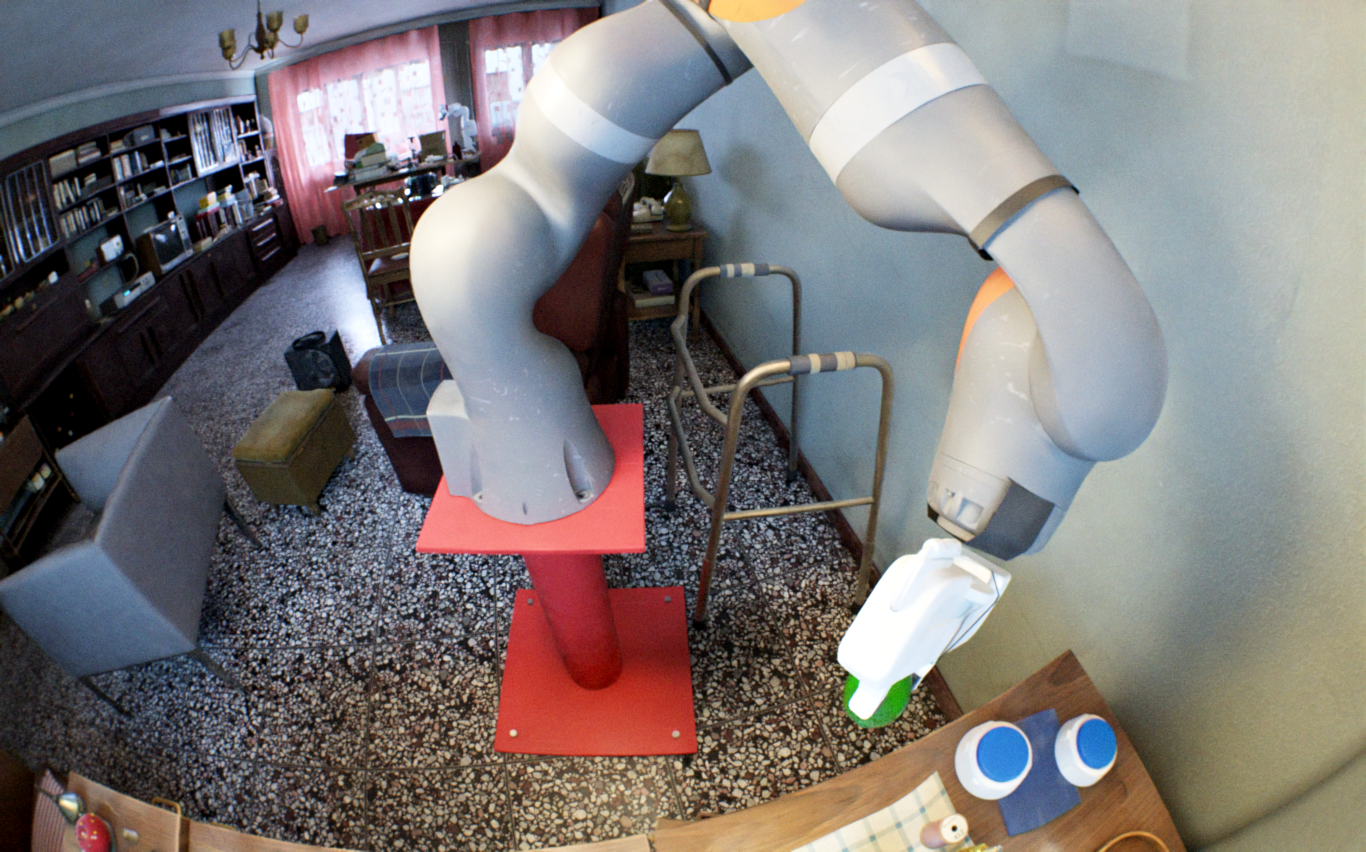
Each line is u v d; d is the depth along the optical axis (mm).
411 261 472
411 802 869
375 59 4101
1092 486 643
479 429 621
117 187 1779
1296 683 203
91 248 1752
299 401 1617
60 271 1386
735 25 249
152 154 2196
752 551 1544
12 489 874
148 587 701
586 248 1143
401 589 1387
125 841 158
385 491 1734
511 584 1433
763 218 1790
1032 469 238
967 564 321
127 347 2027
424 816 846
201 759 772
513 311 506
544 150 388
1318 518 222
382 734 1003
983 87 213
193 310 2848
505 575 1459
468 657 1223
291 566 1407
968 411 275
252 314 3381
